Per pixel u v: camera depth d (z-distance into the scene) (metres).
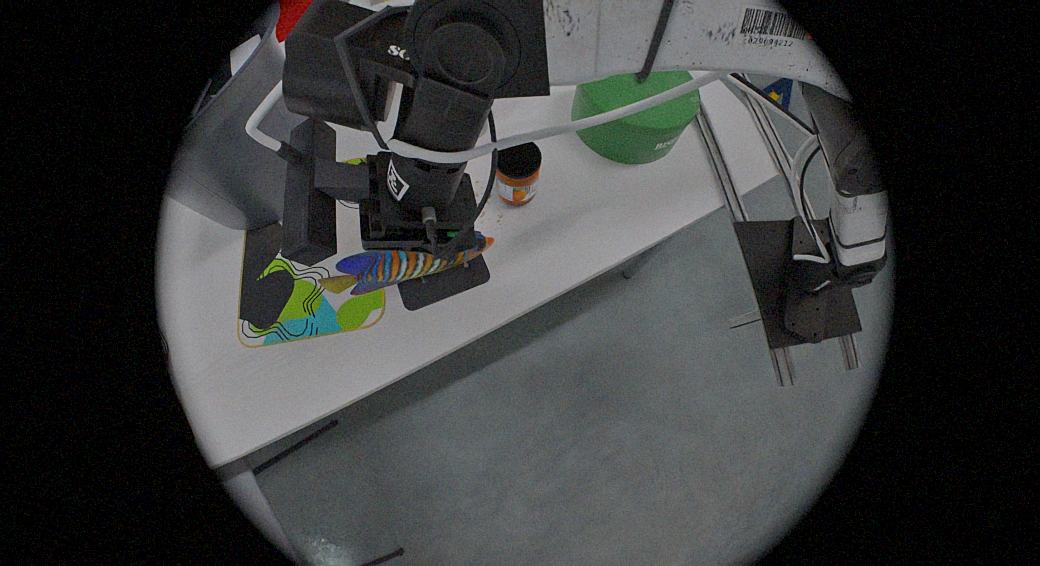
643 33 0.129
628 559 0.919
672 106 0.463
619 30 0.127
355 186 0.238
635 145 0.484
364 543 0.897
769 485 1.003
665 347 1.160
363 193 0.246
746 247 0.458
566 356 1.133
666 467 1.022
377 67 0.152
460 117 0.164
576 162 0.525
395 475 0.977
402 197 0.249
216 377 0.382
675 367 1.137
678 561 0.916
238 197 0.377
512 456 1.017
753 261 0.451
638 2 0.116
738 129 0.575
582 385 1.103
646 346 1.158
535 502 0.972
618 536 0.944
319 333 0.411
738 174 0.537
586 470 1.011
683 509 0.976
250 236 0.452
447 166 0.221
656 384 1.114
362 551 0.888
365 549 0.891
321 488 0.945
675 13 0.119
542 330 1.160
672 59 0.140
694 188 0.520
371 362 0.405
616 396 1.095
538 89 0.154
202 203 0.357
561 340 1.151
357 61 0.156
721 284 1.255
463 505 0.959
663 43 0.133
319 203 0.220
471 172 0.508
